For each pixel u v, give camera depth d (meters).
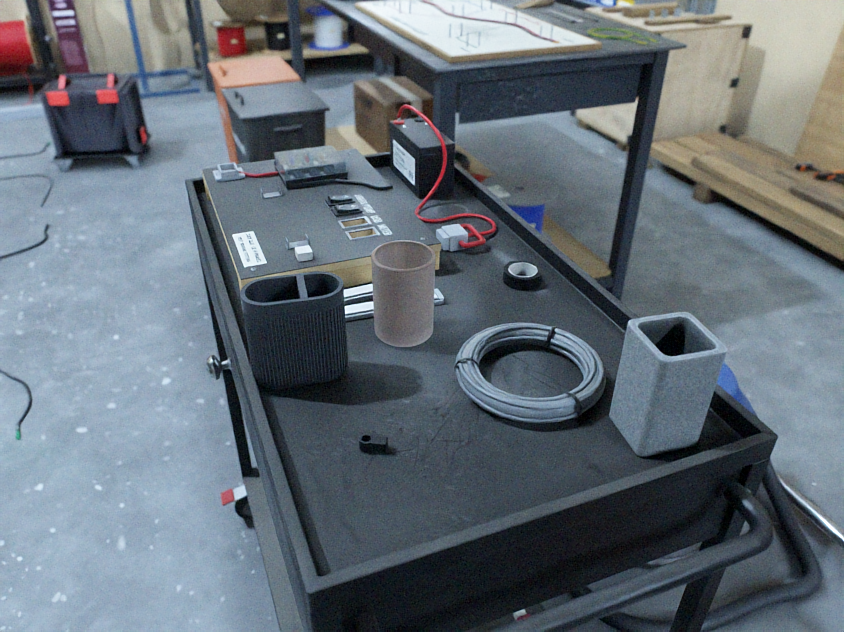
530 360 0.826
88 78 3.432
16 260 2.698
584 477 0.672
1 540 1.599
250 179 1.161
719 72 3.586
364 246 0.965
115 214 3.044
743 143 3.483
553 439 0.715
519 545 0.628
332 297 0.720
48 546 1.587
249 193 1.113
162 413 1.967
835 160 3.301
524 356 0.833
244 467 1.584
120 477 1.765
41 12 4.636
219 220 1.034
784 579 1.525
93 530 1.626
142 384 2.074
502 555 0.626
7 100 4.443
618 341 0.860
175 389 2.056
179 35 5.024
